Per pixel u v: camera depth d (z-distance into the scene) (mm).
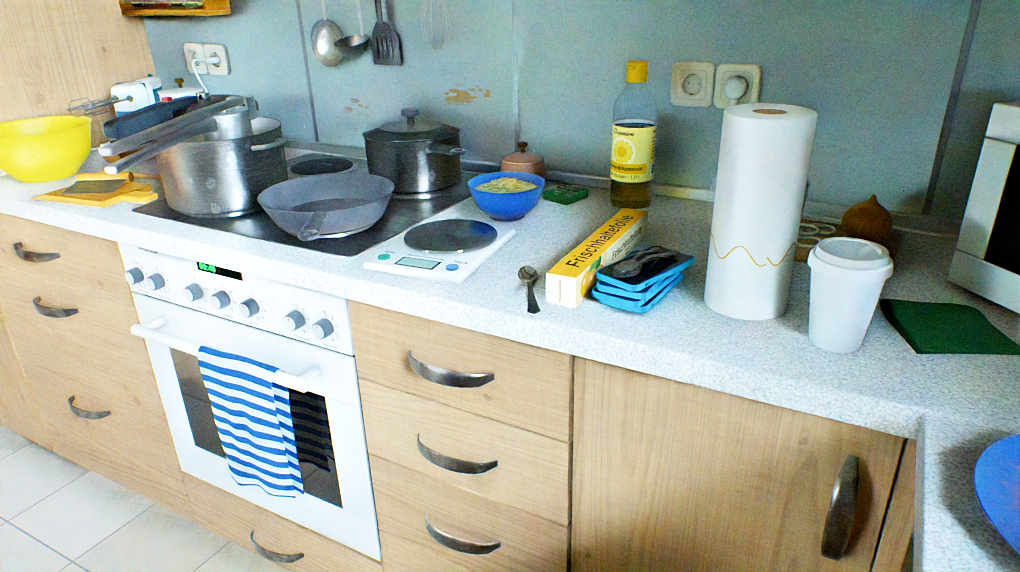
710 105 1297
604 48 1354
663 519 968
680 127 1341
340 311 1134
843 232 1153
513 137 1529
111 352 1573
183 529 1824
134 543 1783
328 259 1130
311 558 1486
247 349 1305
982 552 542
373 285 1041
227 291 1266
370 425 1210
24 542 1796
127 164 1124
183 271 1310
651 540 993
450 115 1588
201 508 1651
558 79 1426
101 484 1995
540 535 1104
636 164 1263
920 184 1178
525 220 1280
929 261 1062
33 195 1510
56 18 1772
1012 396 732
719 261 897
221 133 1348
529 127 1500
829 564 864
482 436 1082
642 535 998
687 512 942
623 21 1317
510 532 1137
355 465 1278
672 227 1227
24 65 1728
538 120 1483
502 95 1503
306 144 1822
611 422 947
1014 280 868
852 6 1129
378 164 1400
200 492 1622
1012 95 1071
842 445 796
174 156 1267
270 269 1146
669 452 919
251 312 1222
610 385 924
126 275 1372
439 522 1220
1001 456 617
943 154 1144
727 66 1244
